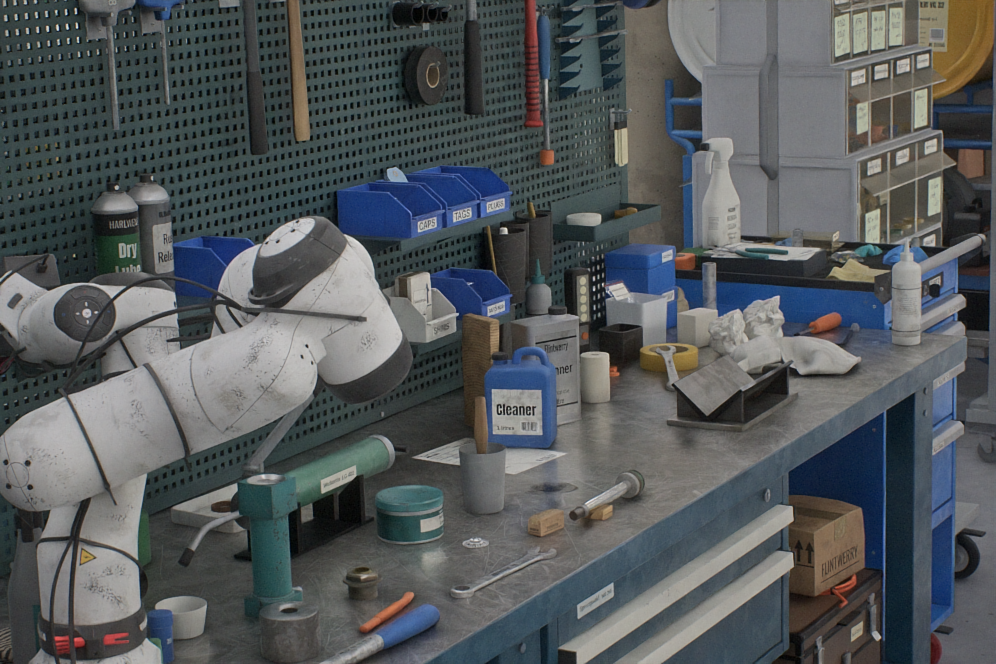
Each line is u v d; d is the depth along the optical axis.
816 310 4.547
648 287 4.440
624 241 4.615
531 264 4.183
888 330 4.456
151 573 3.022
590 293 4.499
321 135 3.617
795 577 4.097
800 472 4.639
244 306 2.463
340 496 3.212
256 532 2.800
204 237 3.337
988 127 7.488
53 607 2.250
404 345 2.361
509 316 3.949
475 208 3.769
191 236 3.337
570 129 4.368
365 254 2.439
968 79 7.153
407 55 3.825
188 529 3.224
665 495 3.322
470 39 3.931
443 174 3.811
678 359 4.144
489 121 4.089
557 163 4.332
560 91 4.303
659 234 8.110
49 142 3.044
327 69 3.617
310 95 3.580
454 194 3.787
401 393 3.895
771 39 5.037
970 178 11.361
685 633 3.319
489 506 3.252
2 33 2.947
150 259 3.116
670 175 8.072
